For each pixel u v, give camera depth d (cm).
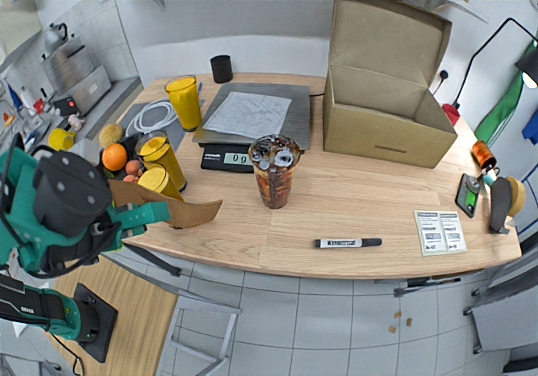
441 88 68.9
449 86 66.5
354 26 46.1
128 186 27.3
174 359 85.9
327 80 56.3
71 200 10.0
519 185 29.2
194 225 34.7
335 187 47.8
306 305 107.7
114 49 68.5
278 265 38.0
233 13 60.2
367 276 36.7
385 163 52.0
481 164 49.1
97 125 64.0
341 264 37.7
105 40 63.4
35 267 9.5
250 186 48.2
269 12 59.3
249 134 50.9
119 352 25.5
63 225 9.8
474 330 79.0
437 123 48.7
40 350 56.1
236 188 47.9
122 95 75.0
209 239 40.9
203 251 39.4
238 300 109.7
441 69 58.1
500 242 35.7
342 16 44.7
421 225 40.9
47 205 8.6
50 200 8.6
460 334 81.1
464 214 42.1
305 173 50.1
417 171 50.5
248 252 39.5
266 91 63.3
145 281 35.3
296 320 102.9
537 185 72.9
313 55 72.0
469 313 83.6
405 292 97.0
